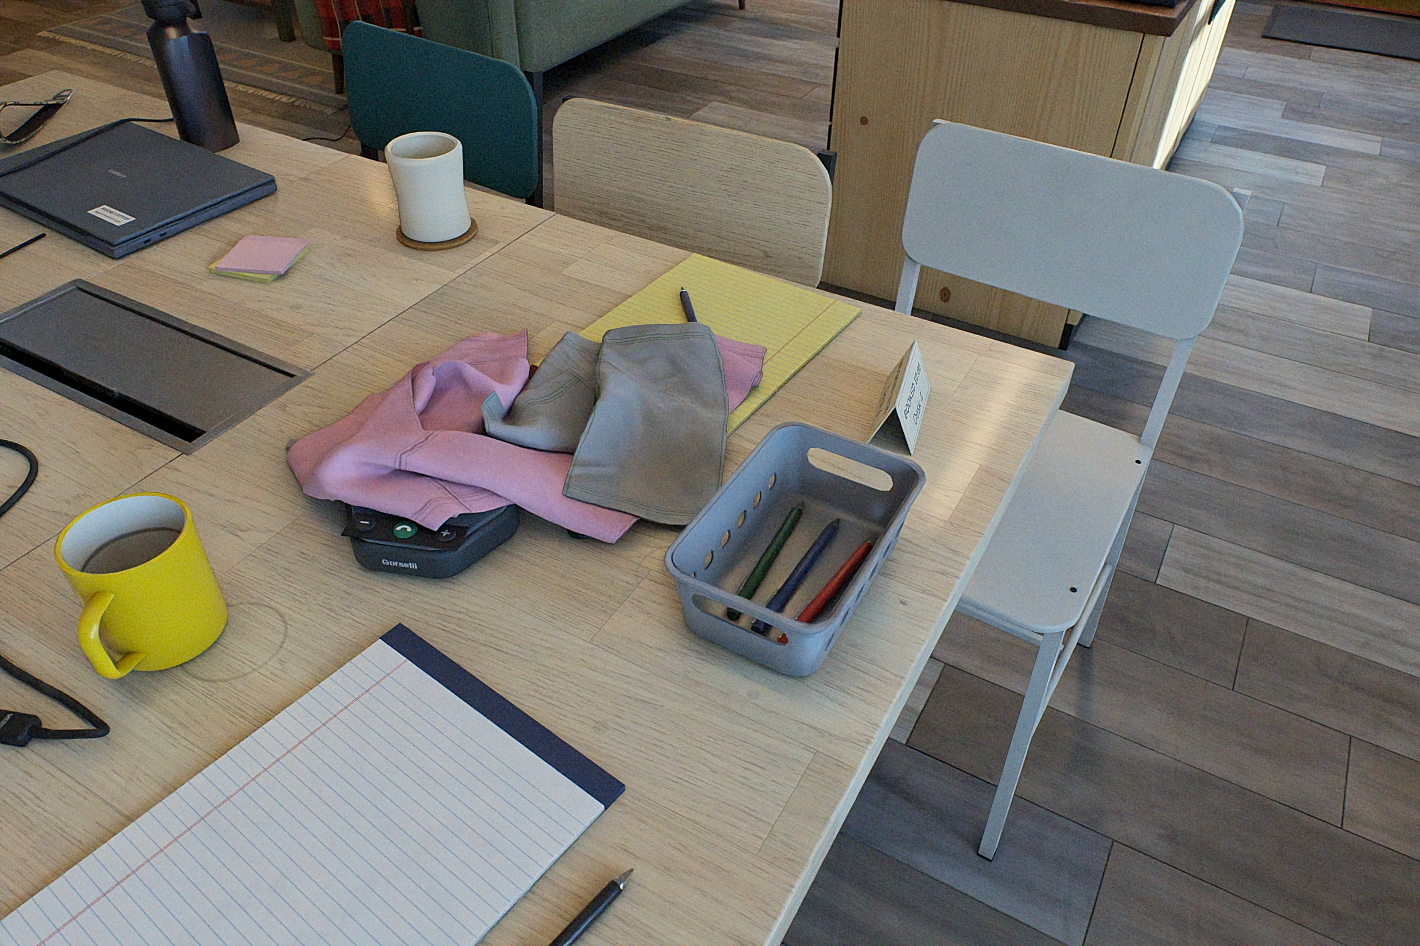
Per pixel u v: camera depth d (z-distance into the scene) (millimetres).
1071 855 1414
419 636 732
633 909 586
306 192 1300
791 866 608
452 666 712
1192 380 2310
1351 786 1505
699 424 901
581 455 856
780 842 619
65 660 718
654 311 1080
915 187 1401
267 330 1050
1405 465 2087
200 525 826
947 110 2221
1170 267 1269
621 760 662
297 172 1346
